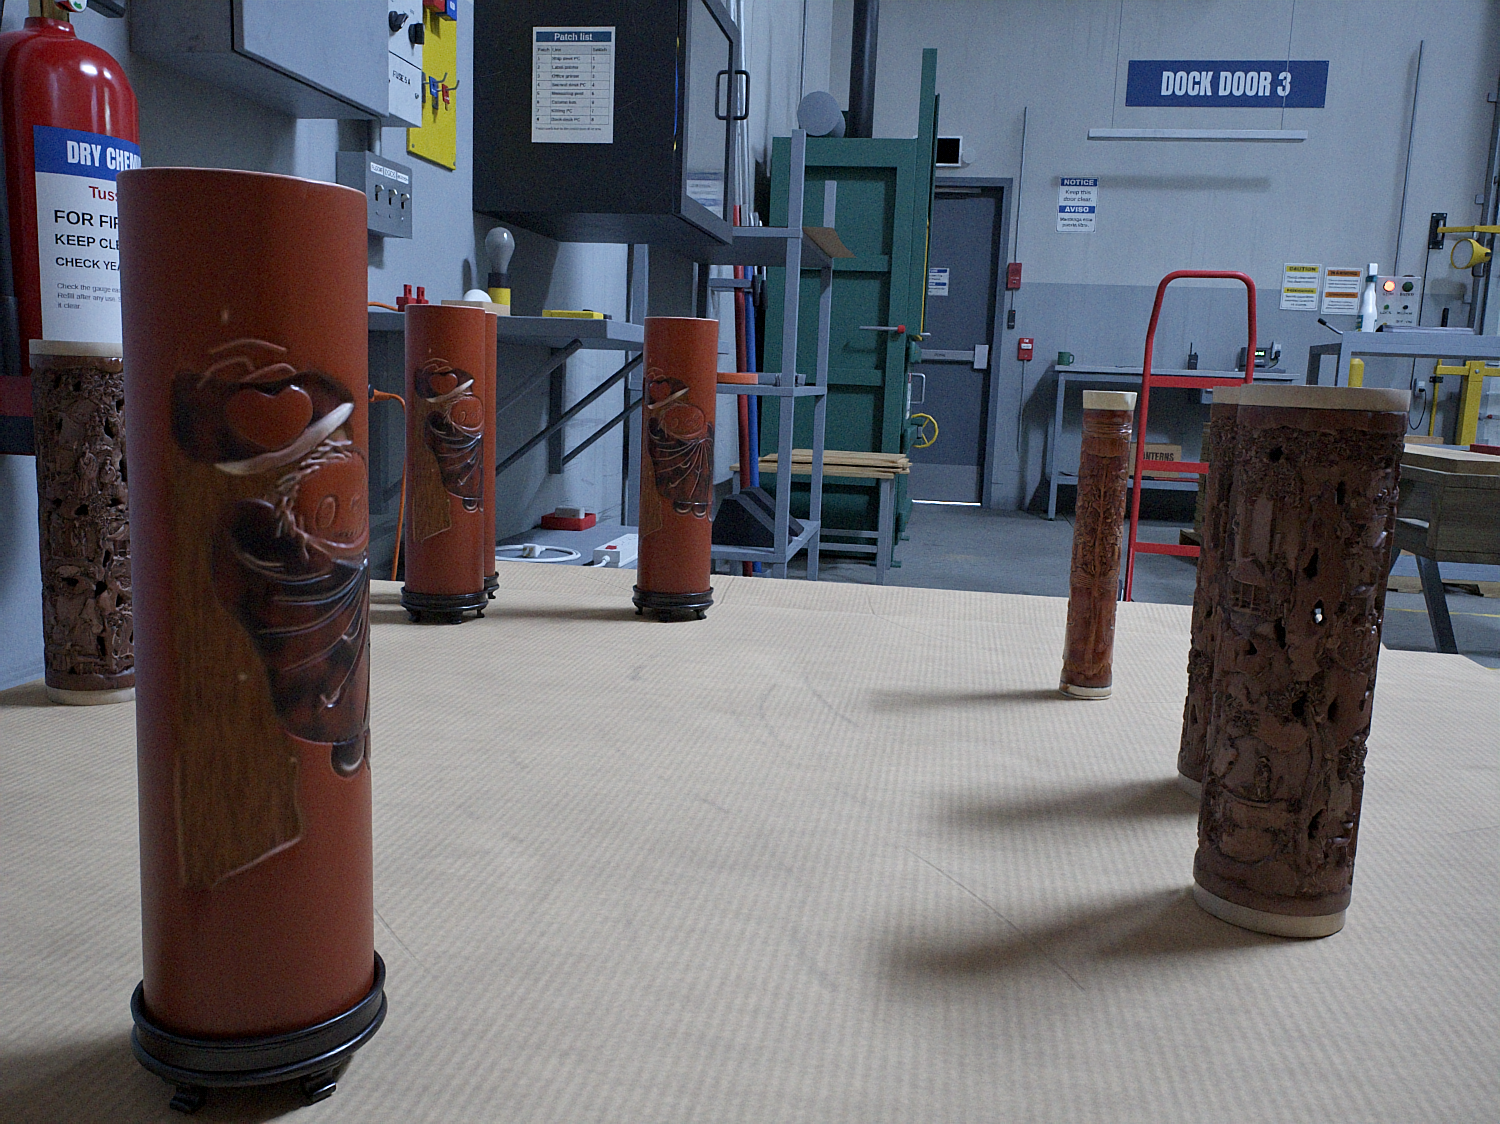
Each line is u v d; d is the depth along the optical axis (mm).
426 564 1024
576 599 1169
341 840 359
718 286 4578
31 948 448
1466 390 7471
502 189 2430
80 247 1149
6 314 1119
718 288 4798
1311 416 470
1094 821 625
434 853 550
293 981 353
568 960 456
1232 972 467
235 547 329
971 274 8412
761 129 5723
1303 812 490
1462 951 493
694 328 1046
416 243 2207
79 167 1140
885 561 5506
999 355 8297
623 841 573
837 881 537
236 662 335
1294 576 482
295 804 347
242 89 1607
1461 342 3873
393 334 2141
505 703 799
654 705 809
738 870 545
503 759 685
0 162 1105
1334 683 482
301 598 339
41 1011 406
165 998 351
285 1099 363
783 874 542
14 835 551
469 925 481
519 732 737
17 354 1130
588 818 601
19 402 1153
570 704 803
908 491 8687
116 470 747
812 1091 378
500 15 2383
